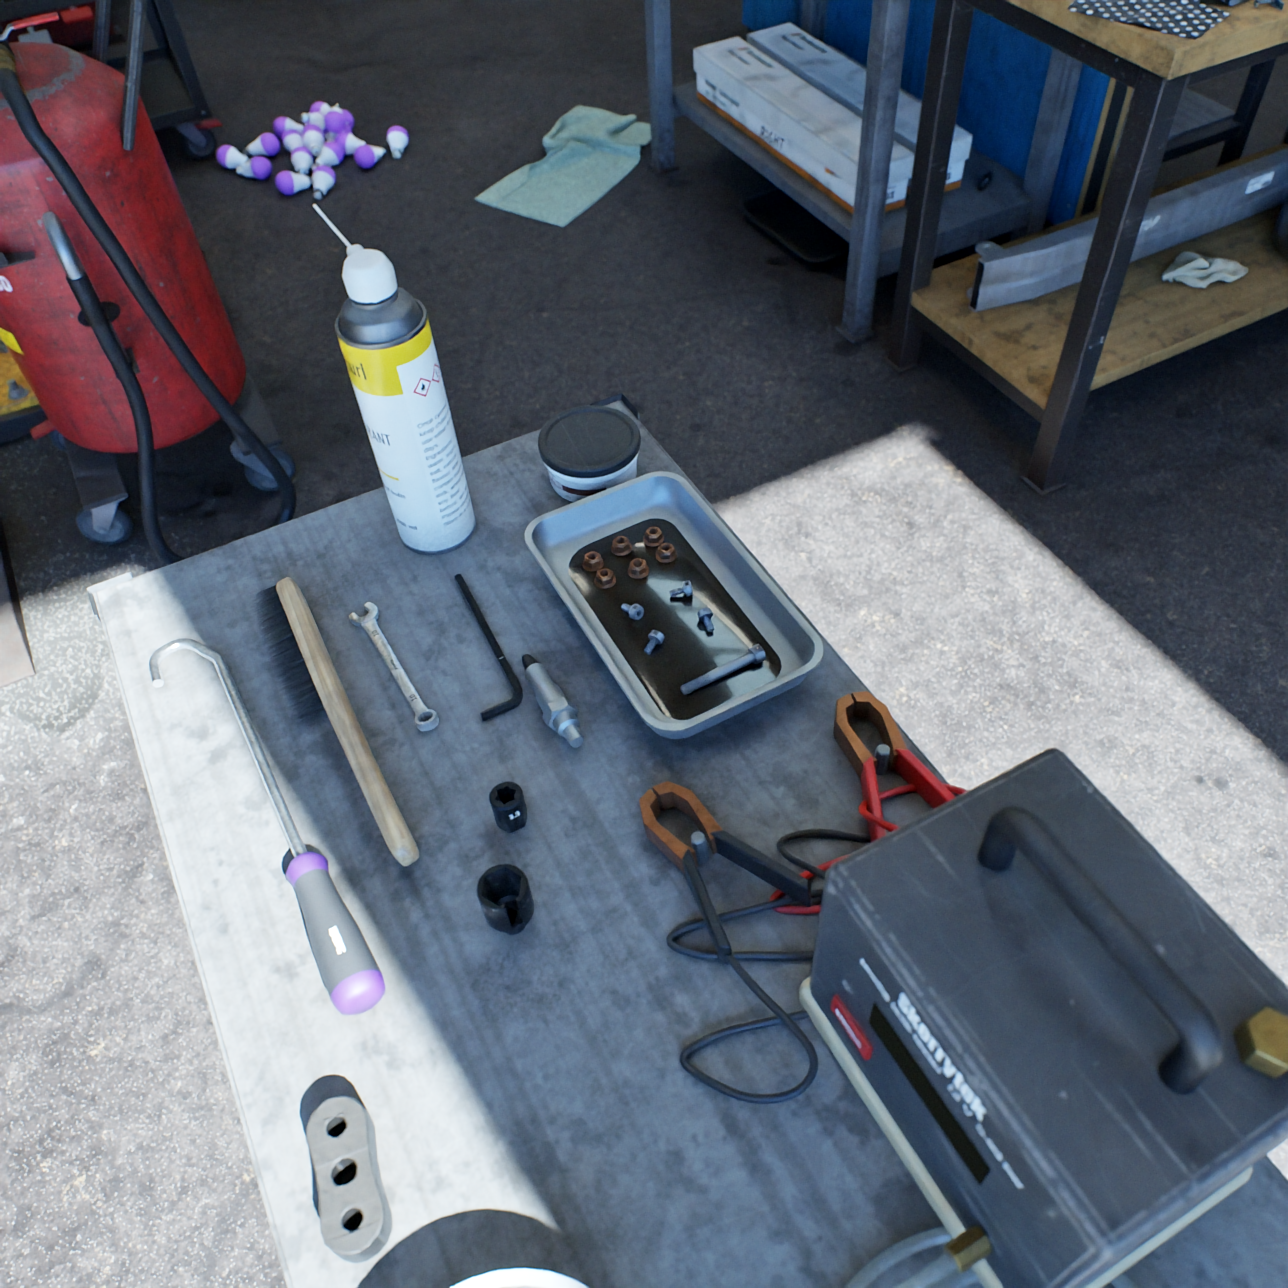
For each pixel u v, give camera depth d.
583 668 0.842
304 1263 0.586
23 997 1.581
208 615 0.891
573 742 0.778
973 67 2.670
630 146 3.105
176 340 1.781
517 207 2.970
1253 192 2.392
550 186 3.038
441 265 2.804
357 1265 0.585
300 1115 0.635
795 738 0.793
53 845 1.743
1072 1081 0.468
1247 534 2.089
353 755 0.764
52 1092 1.493
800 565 2.079
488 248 2.849
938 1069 0.505
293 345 2.600
